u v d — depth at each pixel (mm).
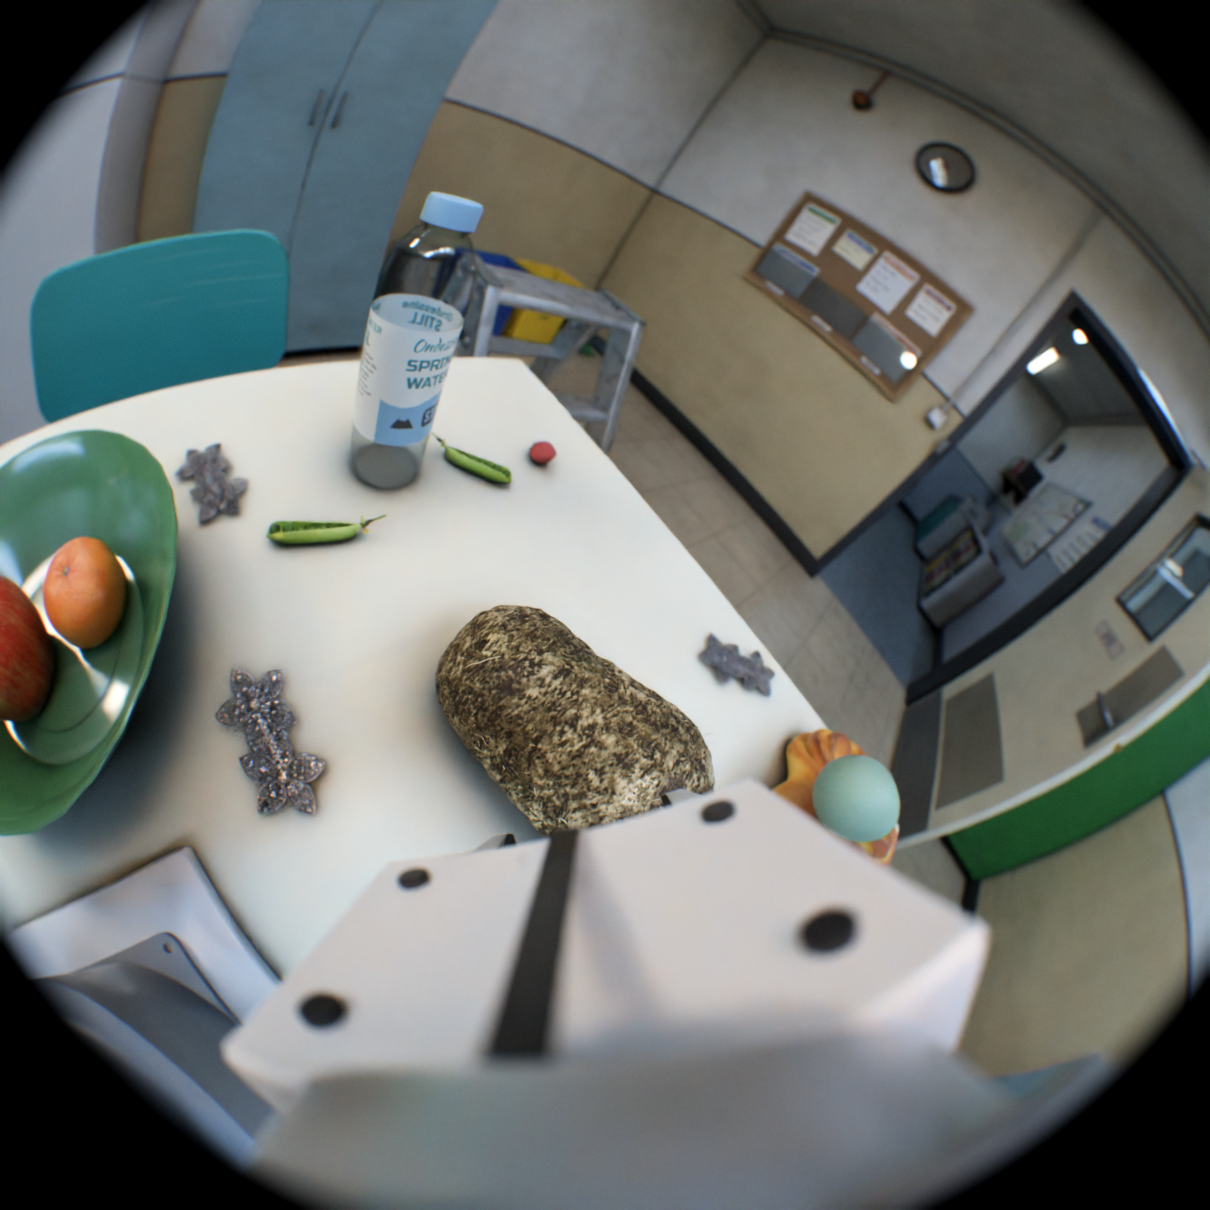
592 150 1631
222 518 206
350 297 1262
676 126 1673
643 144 1722
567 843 59
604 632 320
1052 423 3256
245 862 111
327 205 884
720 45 1148
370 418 245
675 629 359
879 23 526
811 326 1808
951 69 539
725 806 59
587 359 2602
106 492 124
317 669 196
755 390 2144
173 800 103
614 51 1067
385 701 208
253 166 566
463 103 1054
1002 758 961
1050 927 573
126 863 62
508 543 328
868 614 2350
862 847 247
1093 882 544
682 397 2461
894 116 1012
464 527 315
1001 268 1064
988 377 1310
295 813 143
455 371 445
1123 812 633
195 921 68
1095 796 776
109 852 57
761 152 1578
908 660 2295
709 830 56
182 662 146
